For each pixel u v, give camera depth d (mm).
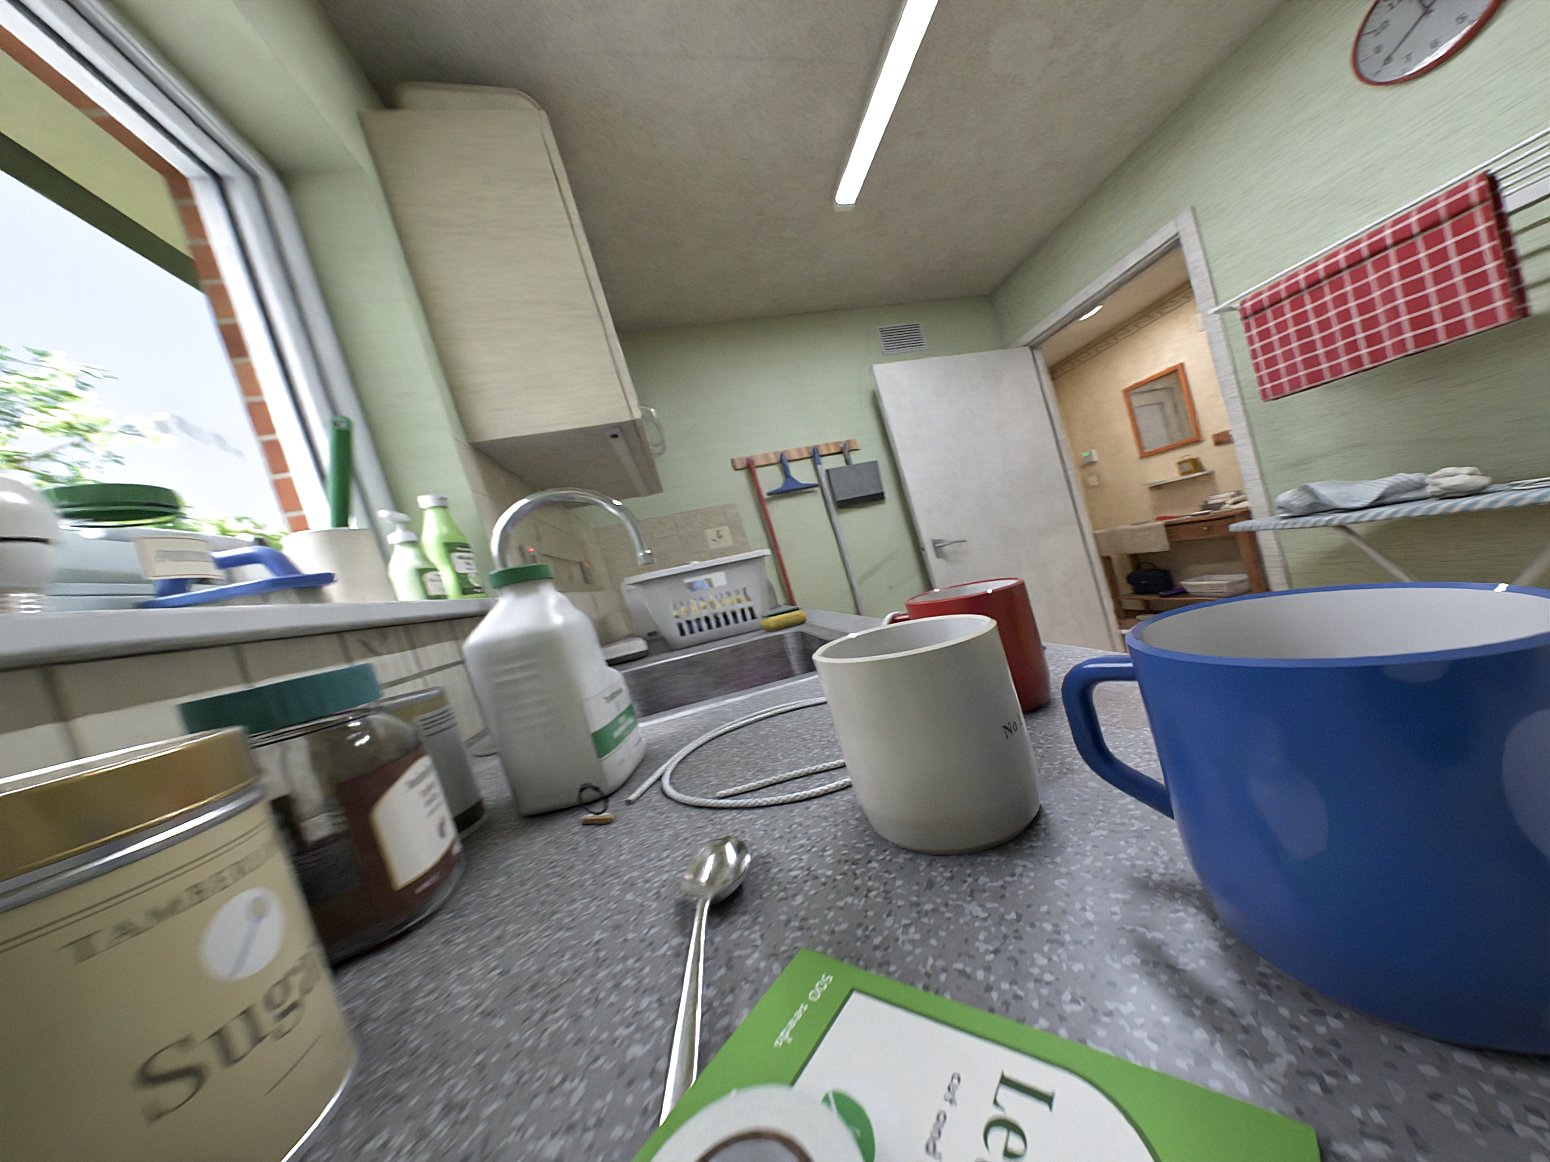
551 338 1006
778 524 2405
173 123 676
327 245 874
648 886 227
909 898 183
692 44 1135
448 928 228
